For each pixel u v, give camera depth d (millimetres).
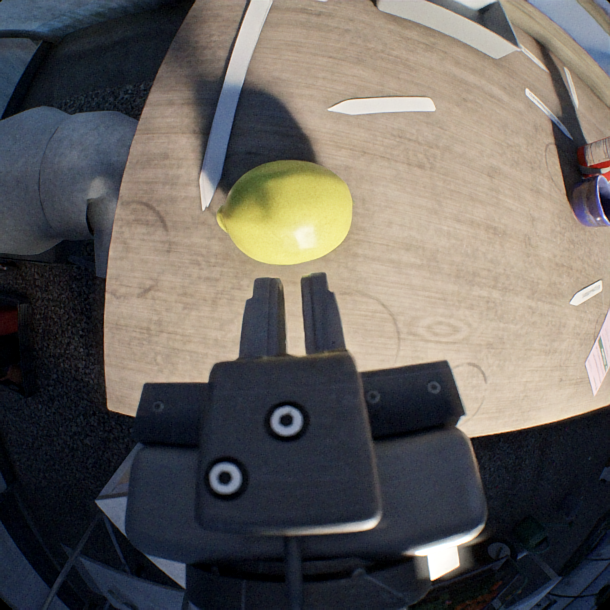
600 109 274
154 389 78
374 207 244
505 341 270
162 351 236
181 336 237
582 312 285
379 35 229
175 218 228
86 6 591
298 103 230
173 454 64
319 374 55
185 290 234
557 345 282
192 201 229
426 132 243
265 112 228
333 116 234
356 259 246
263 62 222
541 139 259
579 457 1452
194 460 62
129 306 230
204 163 224
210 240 233
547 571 919
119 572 626
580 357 292
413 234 249
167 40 933
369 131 238
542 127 258
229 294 238
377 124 238
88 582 1108
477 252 258
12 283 950
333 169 238
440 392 72
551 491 1441
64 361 1017
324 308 106
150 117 216
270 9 214
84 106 920
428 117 242
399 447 62
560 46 222
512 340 271
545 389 286
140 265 228
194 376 240
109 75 918
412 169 245
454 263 256
